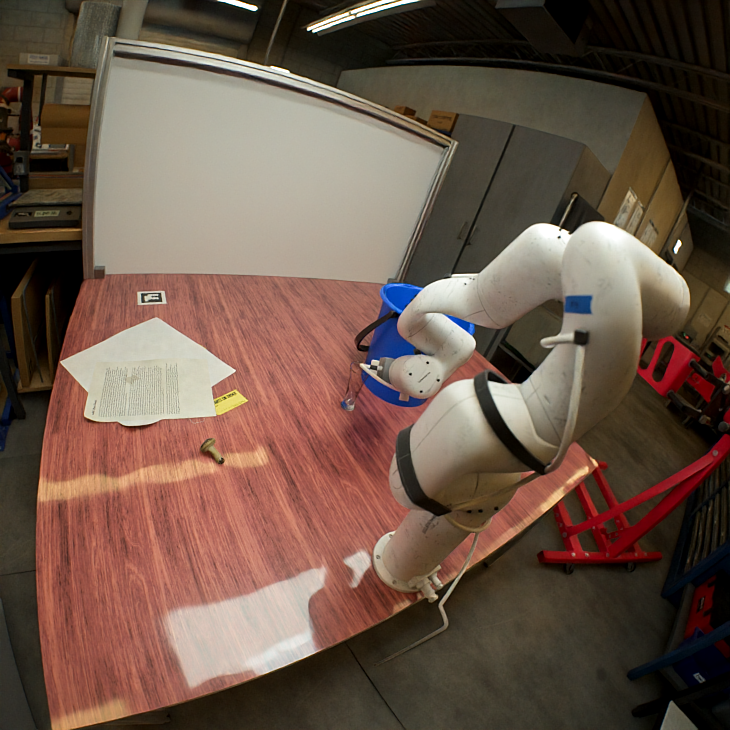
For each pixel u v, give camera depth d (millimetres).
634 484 2363
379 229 1565
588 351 257
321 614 457
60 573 332
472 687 935
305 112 1054
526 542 1610
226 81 846
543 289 377
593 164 1873
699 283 5529
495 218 2326
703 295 5493
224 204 1127
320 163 1219
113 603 342
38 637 573
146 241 1040
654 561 1684
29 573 702
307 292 1399
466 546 650
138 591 375
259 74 856
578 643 1149
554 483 902
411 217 1613
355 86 4389
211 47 3400
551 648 1117
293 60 4154
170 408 682
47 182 1117
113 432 572
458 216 2583
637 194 2476
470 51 3895
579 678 999
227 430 698
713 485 2100
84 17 688
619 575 1539
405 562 511
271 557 511
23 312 973
